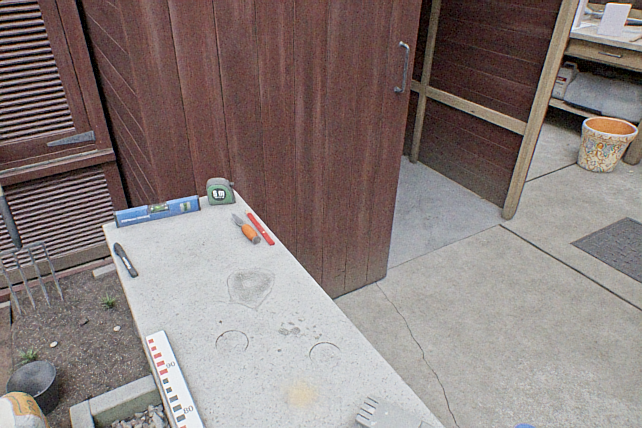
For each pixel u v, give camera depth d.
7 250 2.003
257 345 0.871
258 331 0.900
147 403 1.528
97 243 2.418
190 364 0.840
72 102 2.027
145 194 1.829
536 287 2.181
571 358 1.839
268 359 0.843
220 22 1.298
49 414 1.640
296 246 1.872
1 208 1.927
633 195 2.807
